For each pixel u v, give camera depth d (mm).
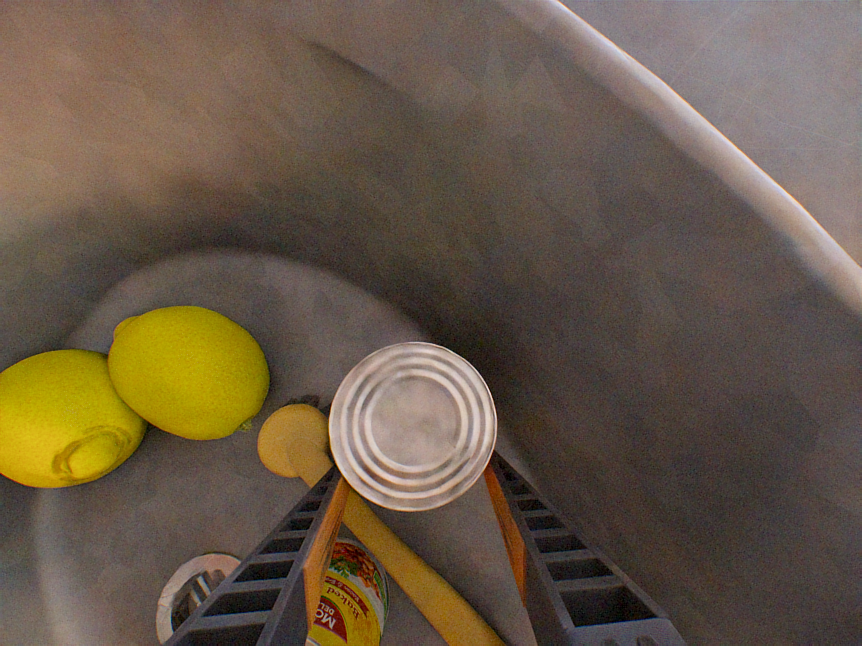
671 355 121
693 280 102
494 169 132
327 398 271
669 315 113
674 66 116
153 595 243
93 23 163
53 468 196
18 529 235
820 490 100
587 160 106
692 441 130
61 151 209
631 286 117
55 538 245
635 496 170
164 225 261
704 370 112
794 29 120
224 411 215
